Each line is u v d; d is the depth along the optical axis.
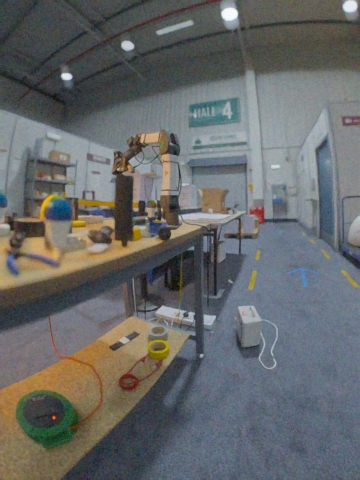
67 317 1.058
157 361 0.655
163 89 10.384
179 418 0.417
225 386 0.629
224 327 1.183
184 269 2.477
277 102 8.313
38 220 0.489
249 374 0.704
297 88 8.122
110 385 0.449
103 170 5.109
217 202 3.081
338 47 7.631
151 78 10.856
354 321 0.971
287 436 0.268
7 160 2.568
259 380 0.650
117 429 0.293
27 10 4.640
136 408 0.442
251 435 0.310
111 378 0.491
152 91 10.664
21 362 0.445
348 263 2.179
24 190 2.880
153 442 0.265
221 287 1.905
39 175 3.259
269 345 0.936
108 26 6.993
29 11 4.749
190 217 2.185
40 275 0.215
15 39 5.926
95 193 4.782
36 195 2.872
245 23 7.341
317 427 0.270
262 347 0.926
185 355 0.878
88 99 12.623
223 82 9.319
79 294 0.296
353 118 2.885
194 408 0.484
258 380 0.651
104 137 11.412
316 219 4.331
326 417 0.306
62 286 0.238
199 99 9.604
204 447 0.261
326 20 6.528
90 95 12.636
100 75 10.951
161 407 0.473
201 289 0.923
